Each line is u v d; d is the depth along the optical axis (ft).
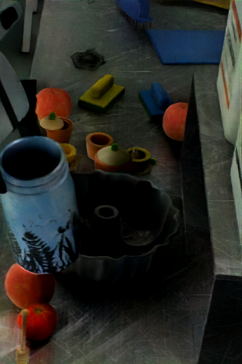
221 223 4.825
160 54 7.734
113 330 5.112
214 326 4.704
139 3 7.982
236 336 4.743
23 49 13.394
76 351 4.961
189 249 5.702
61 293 5.316
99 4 8.440
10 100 3.768
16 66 13.126
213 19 8.396
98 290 5.363
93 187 5.809
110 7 8.409
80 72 7.396
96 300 5.294
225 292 4.569
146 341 5.066
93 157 6.398
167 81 7.401
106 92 7.048
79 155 6.354
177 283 5.470
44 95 6.603
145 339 5.078
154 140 6.690
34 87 3.965
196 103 5.799
